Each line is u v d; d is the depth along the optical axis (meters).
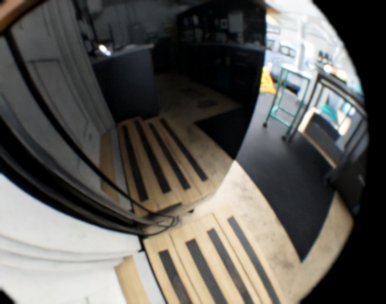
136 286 0.291
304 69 1.035
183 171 0.253
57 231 0.124
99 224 0.263
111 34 0.070
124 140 0.150
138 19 0.067
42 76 0.067
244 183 0.735
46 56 0.058
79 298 0.108
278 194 0.575
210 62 0.114
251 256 0.336
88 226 0.213
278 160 0.762
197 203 0.518
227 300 0.170
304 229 0.296
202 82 0.130
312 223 0.278
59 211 0.168
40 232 0.091
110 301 0.177
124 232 0.399
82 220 0.220
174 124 0.160
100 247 0.205
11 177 0.085
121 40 0.077
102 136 0.135
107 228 0.305
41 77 0.067
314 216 0.299
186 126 0.170
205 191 0.425
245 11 0.065
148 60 0.097
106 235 0.261
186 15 0.071
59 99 0.089
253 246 0.372
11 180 0.087
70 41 0.060
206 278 0.289
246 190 0.694
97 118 0.119
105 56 0.082
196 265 0.347
